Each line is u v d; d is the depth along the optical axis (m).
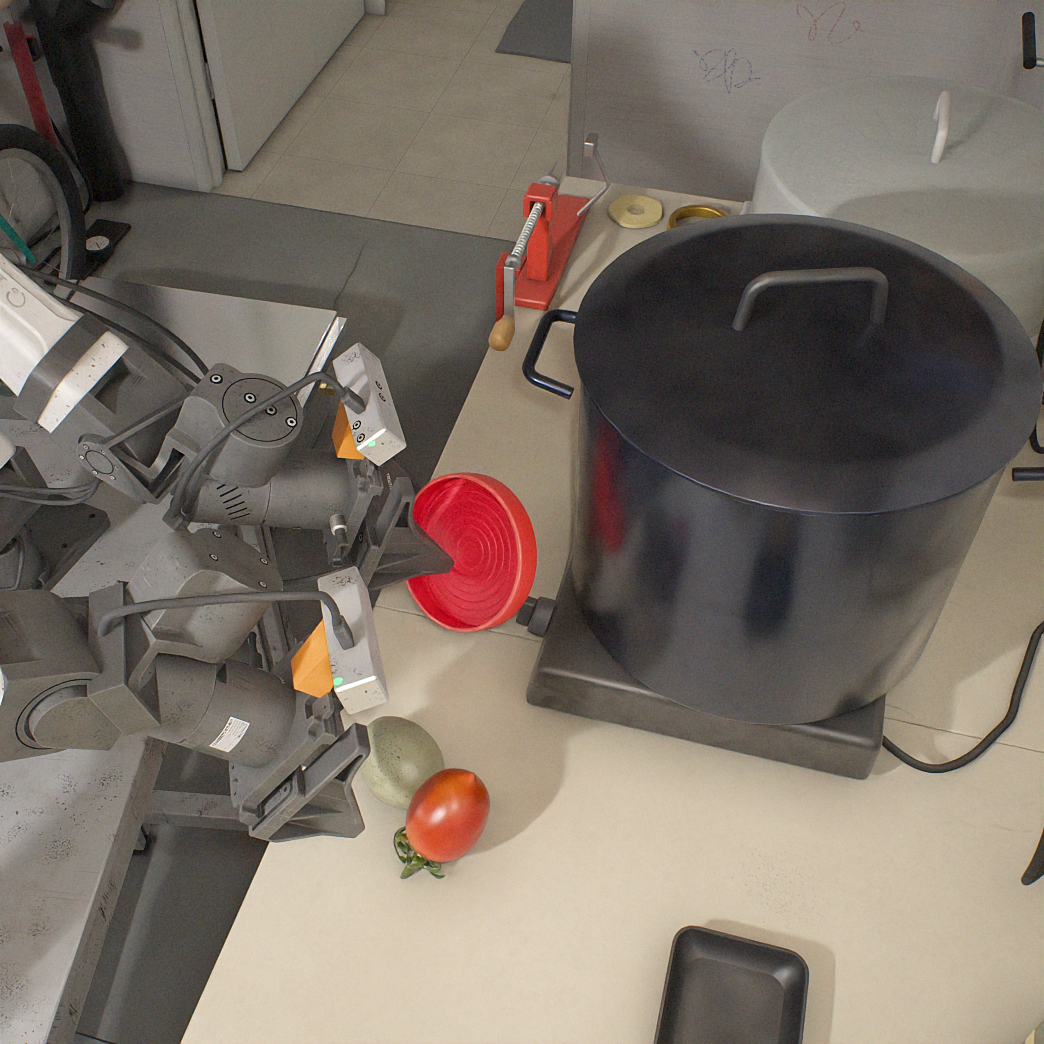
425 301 2.748
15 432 1.197
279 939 0.839
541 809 0.908
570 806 0.910
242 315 2.248
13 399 2.139
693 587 0.777
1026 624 1.028
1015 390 0.747
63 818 0.913
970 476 0.704
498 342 1.198
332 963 0.828
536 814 0.905
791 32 2.371
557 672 0.914
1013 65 1.839
